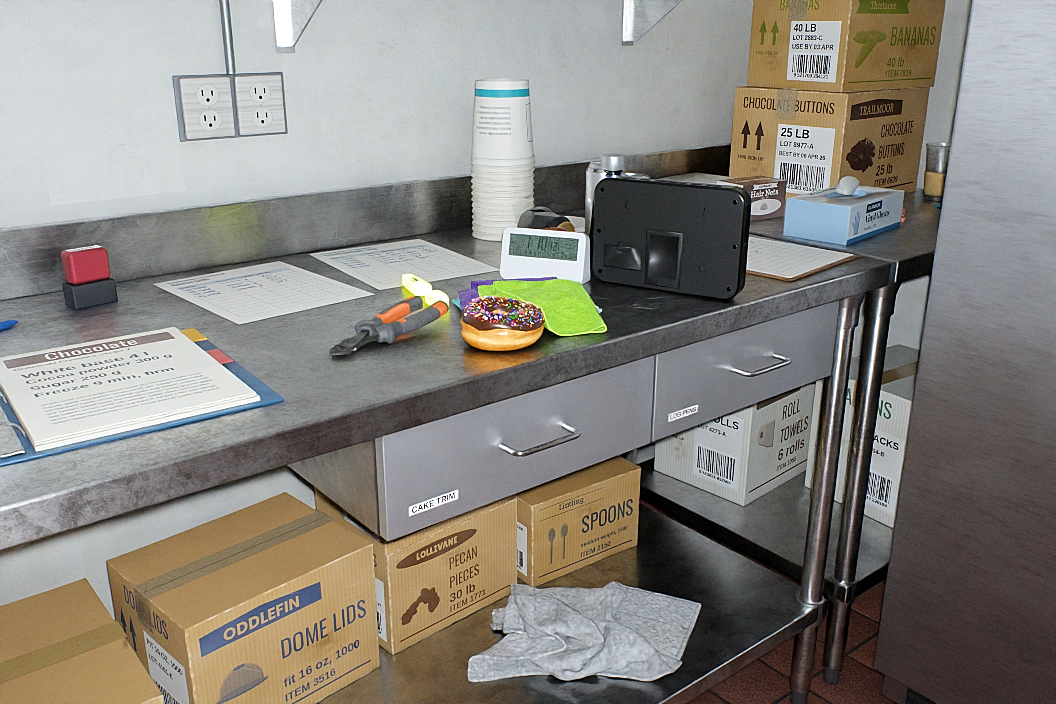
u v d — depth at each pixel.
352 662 1.573
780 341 1.498
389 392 1.030
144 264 1.481
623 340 1.214
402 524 1.108
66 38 1.363
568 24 1.924
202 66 1.492
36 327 1.248
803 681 1.851
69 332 1.228
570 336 1.212
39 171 1.386
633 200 1.391
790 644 2.068
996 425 1.511
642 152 2.151
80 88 1.391
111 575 1.491
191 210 1.505
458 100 1.806
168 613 1.360
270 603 1.421
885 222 1.807
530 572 1.839
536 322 1.154
